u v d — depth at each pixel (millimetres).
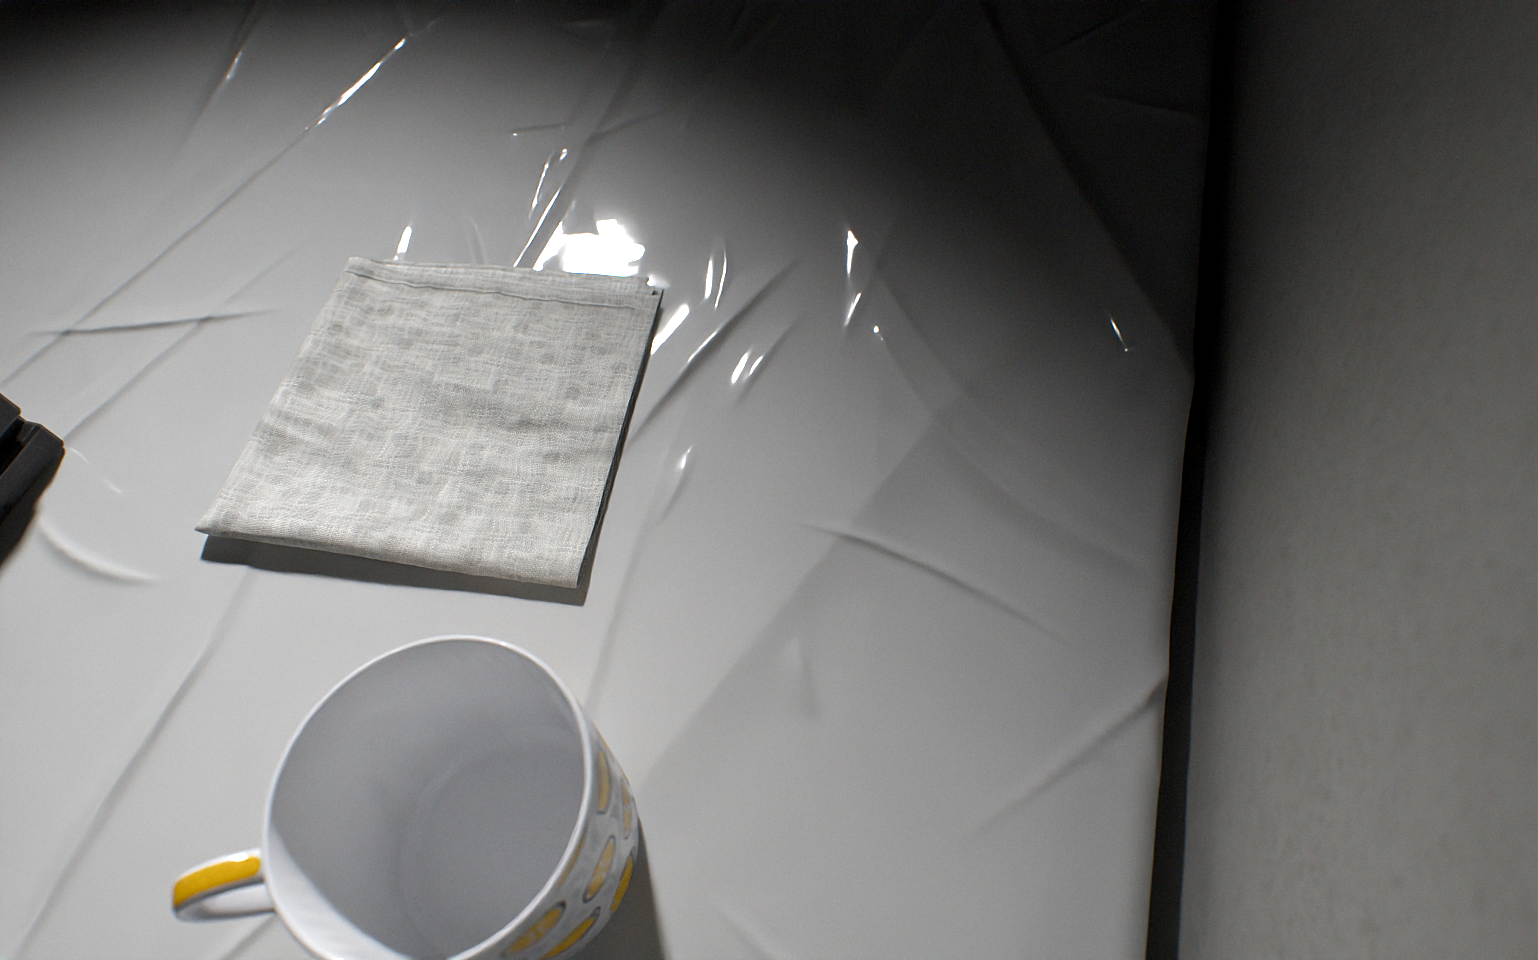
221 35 534
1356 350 245
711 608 327
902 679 309
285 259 430
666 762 297
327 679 317
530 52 516
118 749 305
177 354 400
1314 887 202
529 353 389
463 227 438
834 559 335
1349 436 237
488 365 385
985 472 350
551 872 275
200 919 220
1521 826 145
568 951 252
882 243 423
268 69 514
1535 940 136
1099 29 504
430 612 329
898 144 462
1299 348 287
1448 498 186
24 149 481
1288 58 375
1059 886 265
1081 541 326
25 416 383
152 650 324
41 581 341
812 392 379
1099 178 434
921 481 352
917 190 444
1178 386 357
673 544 342
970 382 376
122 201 455
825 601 327
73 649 325
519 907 270
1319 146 313
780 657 316
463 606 330
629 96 491
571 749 295
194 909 217
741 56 508
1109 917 257
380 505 347
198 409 383
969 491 347
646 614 326
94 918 277
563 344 391
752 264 420
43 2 555
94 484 364
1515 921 141
